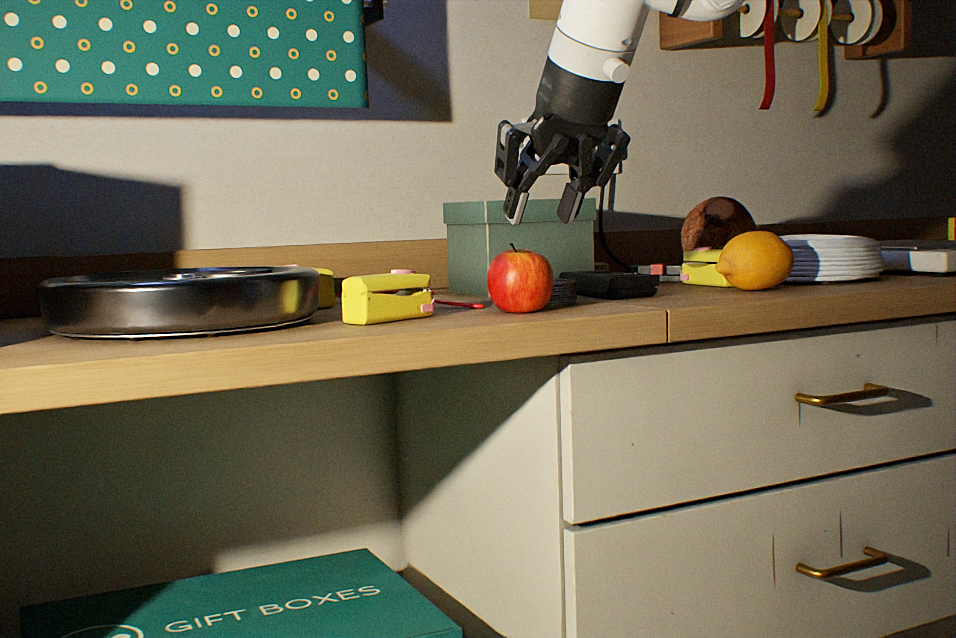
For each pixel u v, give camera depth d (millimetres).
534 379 1094
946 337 1299
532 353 990
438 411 1308
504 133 959
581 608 1067
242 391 1326
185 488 1300
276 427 1350
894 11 1707
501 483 1174
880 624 1277
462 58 1468
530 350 989
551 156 981
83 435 1239
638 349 1079
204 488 1311
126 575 1273
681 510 1122
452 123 1467
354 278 1002
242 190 1335
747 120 1717
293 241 1371
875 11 1651
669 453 1107
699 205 1428
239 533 1336
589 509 1063
